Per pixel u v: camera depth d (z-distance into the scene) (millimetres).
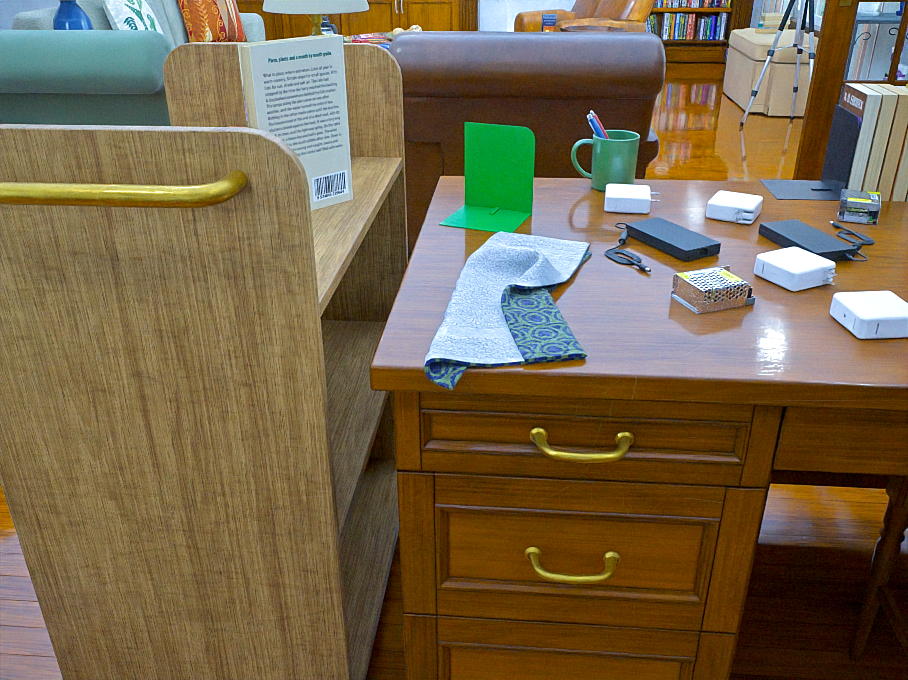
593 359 883
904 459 890
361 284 1635
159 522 1058
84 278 906
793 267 1039
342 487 1173
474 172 1344
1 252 900
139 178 847
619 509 954
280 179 834
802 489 1899
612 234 1242
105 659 1187
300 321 906
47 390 979
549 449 882
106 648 1176
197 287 899
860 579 1637
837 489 1899
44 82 2442
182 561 1086
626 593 1014
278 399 956
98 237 882
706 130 5259
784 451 898
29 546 1098
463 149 2606
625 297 1030
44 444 1017
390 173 1412
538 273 1021
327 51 1159
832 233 1240
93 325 932
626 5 5568
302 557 1064
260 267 881
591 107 2447
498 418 921
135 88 2439
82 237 883
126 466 1021
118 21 4326
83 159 843
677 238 1173
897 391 831
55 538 1087
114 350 945
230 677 1181
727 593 997
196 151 828
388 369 872
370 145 1506
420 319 976
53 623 1162
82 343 945
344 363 1508
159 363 948
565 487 946
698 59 7880
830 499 1866
